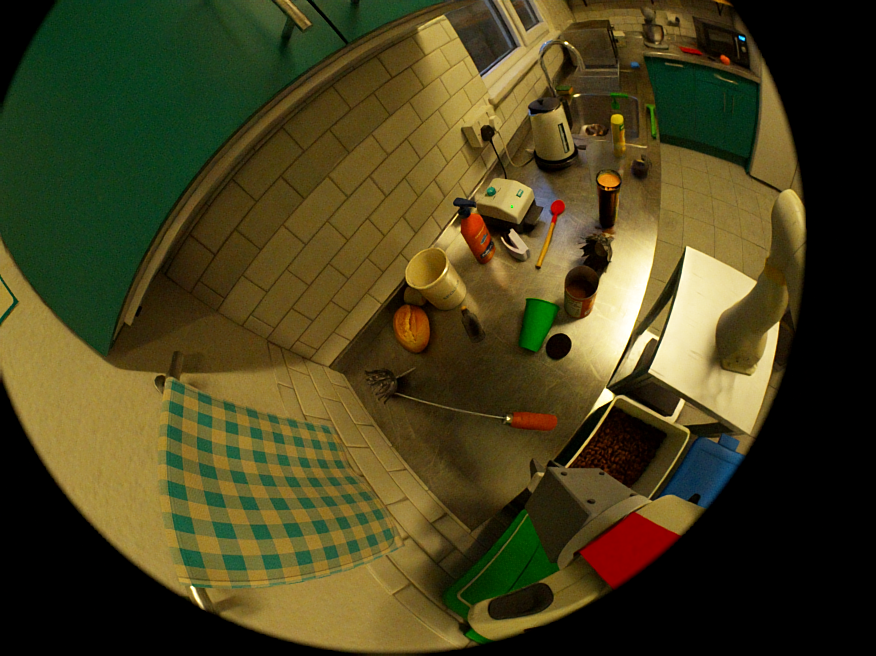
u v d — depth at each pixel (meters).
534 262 0.569
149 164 0.126
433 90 0.609
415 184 0.665
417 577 0.083
